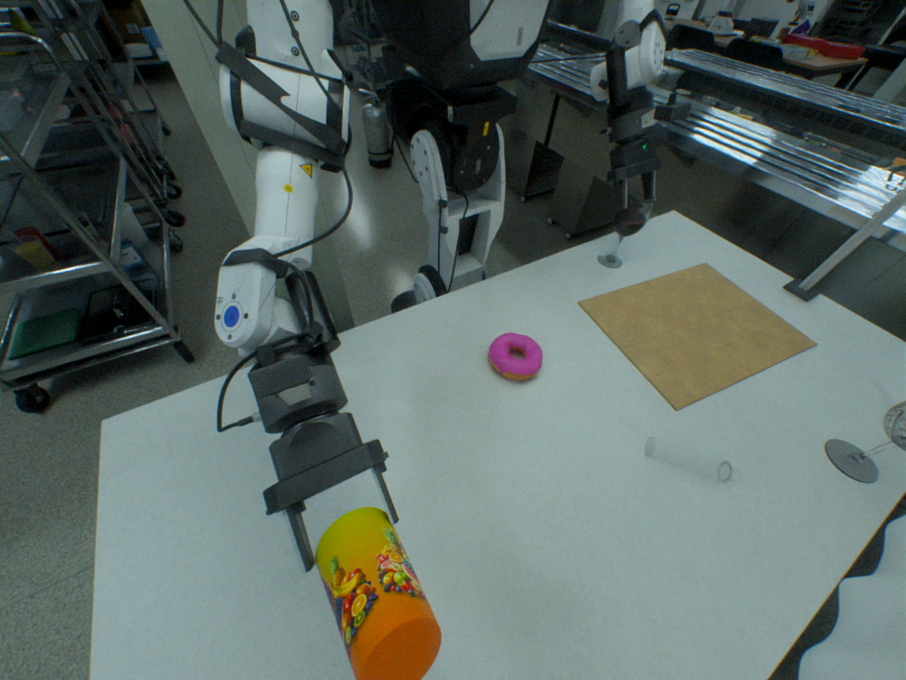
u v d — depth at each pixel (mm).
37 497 1126
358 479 523
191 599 423
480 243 830
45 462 1196
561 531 492
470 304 777
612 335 733
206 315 1661
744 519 514
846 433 615
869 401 662
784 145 1129
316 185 433
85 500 1127
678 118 630
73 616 945
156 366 1465
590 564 468
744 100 1681
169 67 4117
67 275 1082
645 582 458
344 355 669
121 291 1472
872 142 1384
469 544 475
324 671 389
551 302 794
